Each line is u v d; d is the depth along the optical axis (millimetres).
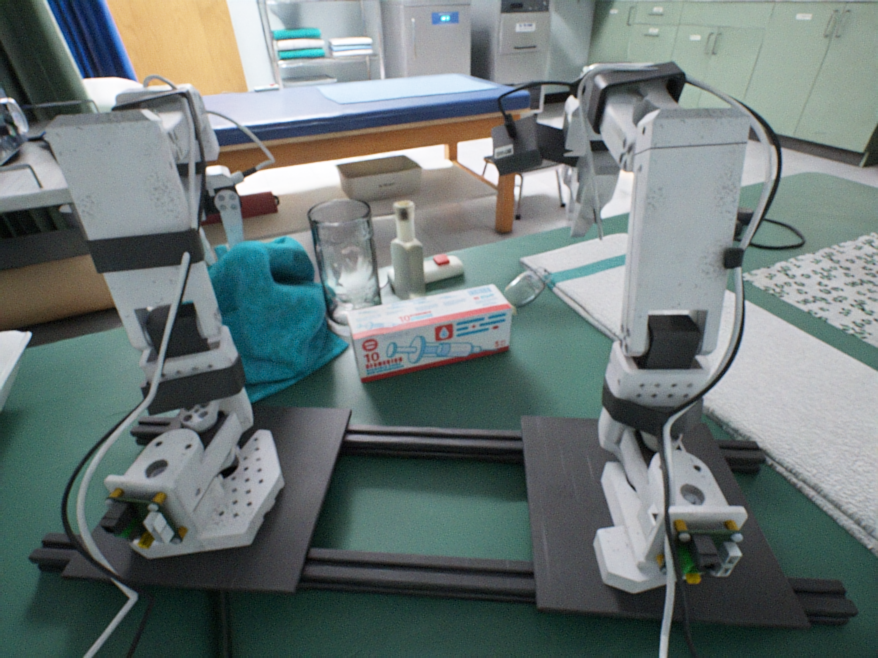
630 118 305
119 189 264
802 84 3007
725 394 448
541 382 484
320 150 1691
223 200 439
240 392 356
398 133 1776
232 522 316
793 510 359
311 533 324
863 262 674
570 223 513
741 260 257
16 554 344
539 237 773
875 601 305
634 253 275
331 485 386
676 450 284
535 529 322
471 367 506
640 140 265
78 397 479
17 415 460
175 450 293
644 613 278
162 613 312
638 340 280
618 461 367
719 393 449
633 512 308
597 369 499
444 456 400
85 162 255
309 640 296
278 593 295
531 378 489
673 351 281
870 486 364
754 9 3151
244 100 1851
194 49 3228
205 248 470
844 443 400
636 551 287
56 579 328
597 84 336
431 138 1840
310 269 555
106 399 475
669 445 270
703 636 290
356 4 3598
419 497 375
